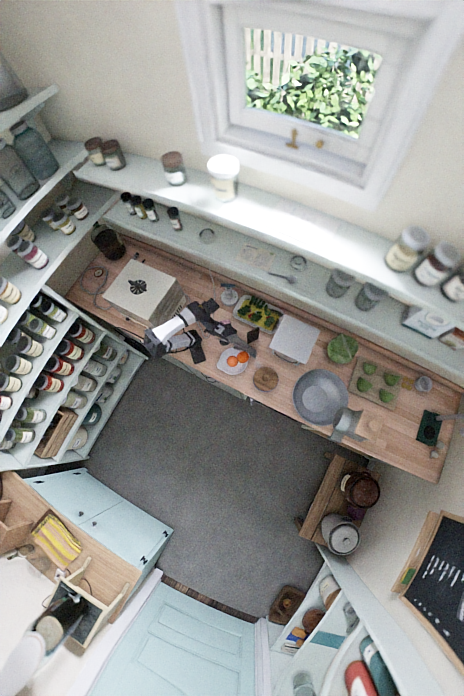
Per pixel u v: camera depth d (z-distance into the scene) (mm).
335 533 1374
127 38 448
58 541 1091
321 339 1414
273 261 1014
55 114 789
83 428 1955
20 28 512
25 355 1198
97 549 1117
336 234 739
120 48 478
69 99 698
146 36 435
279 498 1912
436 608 644
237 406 2152
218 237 1055
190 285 1528
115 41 462
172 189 806
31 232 1041
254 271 998
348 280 849
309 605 1276
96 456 2006
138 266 1273
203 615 1468
